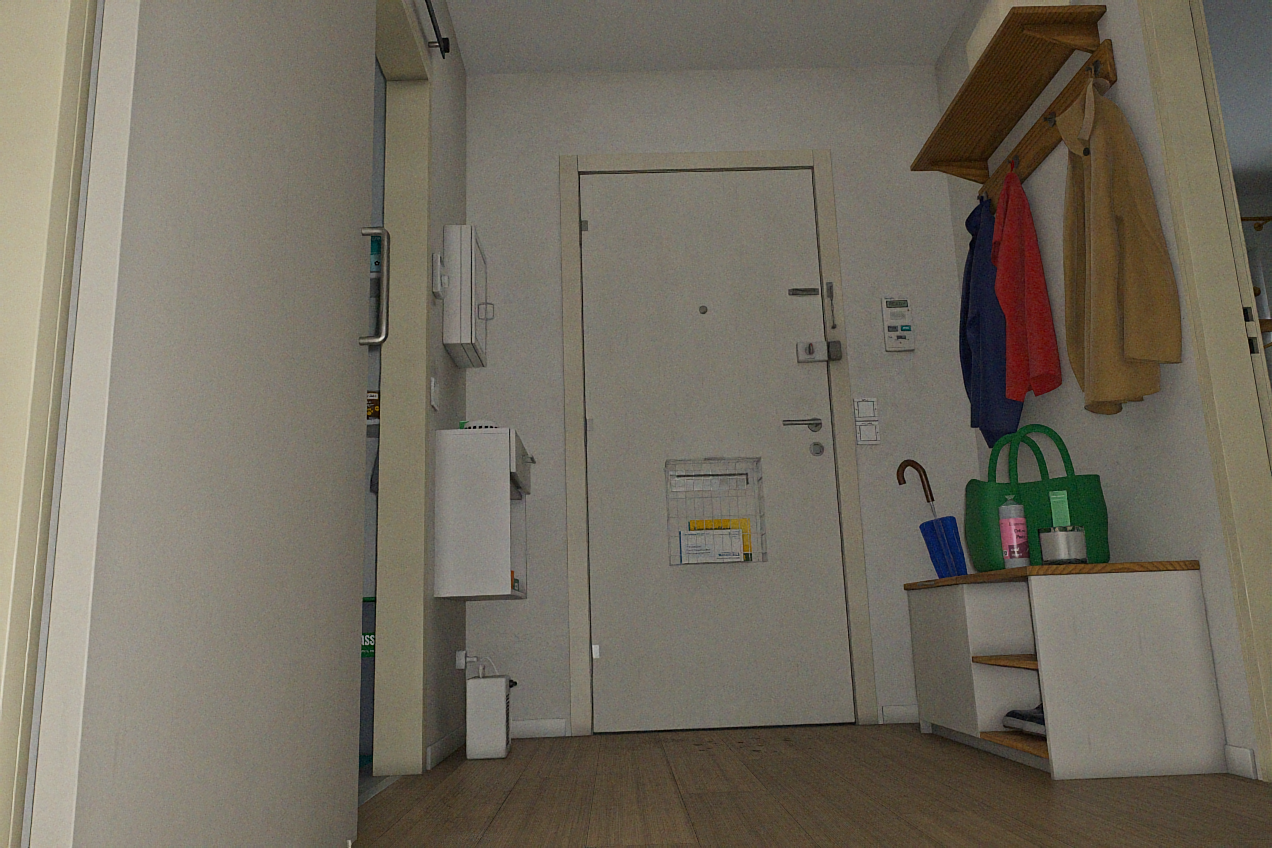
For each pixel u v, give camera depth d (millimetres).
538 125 3751
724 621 3371
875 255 3667
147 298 986
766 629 3369
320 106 1615
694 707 3309
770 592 3395
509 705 2963
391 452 2694
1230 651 2097
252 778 1227
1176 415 2270
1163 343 2239
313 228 1555
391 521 2654
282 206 1409
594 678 3322
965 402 3554
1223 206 2205
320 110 1614
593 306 3602
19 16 938
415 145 2889
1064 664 2146
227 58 1218
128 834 916
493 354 3556
